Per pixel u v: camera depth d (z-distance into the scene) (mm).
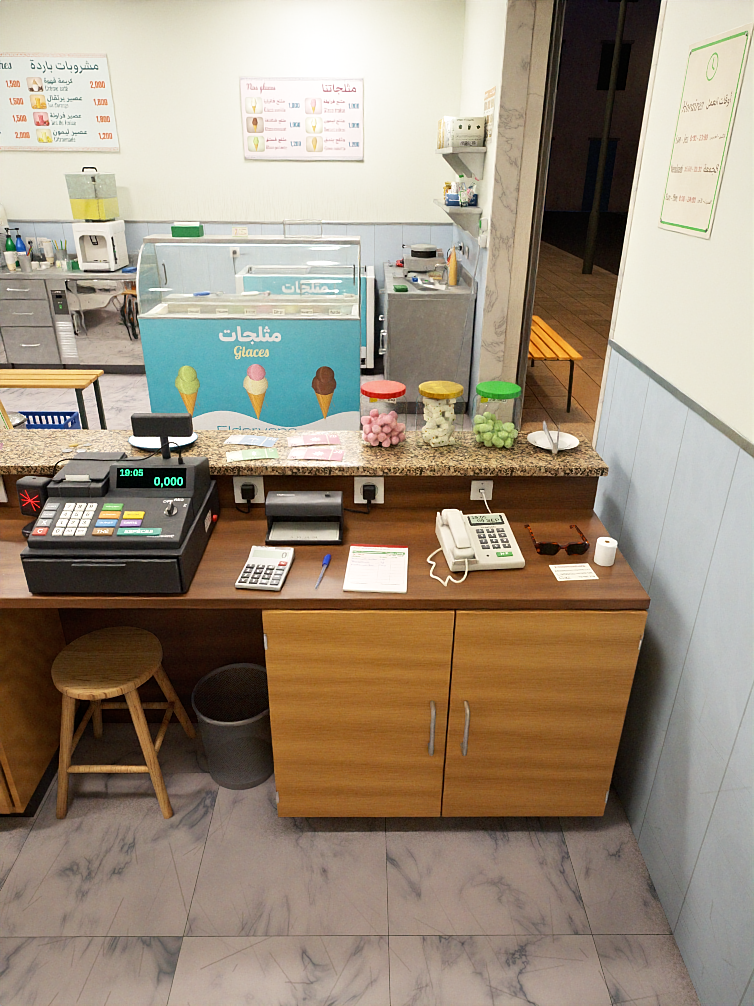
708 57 1525
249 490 1924
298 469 1890
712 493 1509
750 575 1359
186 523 1616
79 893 1778
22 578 1645
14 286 5660
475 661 1658
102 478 1674
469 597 1588
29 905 1749
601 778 1834
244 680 2176
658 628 1787
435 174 5926
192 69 5572
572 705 1721
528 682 1688
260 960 1633
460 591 1610
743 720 1382
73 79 5581
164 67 5565
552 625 1613
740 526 1396
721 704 1468
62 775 1933
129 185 5944
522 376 4721
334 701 1709
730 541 1434
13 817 1981
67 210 6027
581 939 1683
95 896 1771
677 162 1676
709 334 1525
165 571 1547
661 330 1774
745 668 1376
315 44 5505
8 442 2024
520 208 4202
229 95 5655
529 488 1966
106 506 1629
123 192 5968
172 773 2127
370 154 5854
